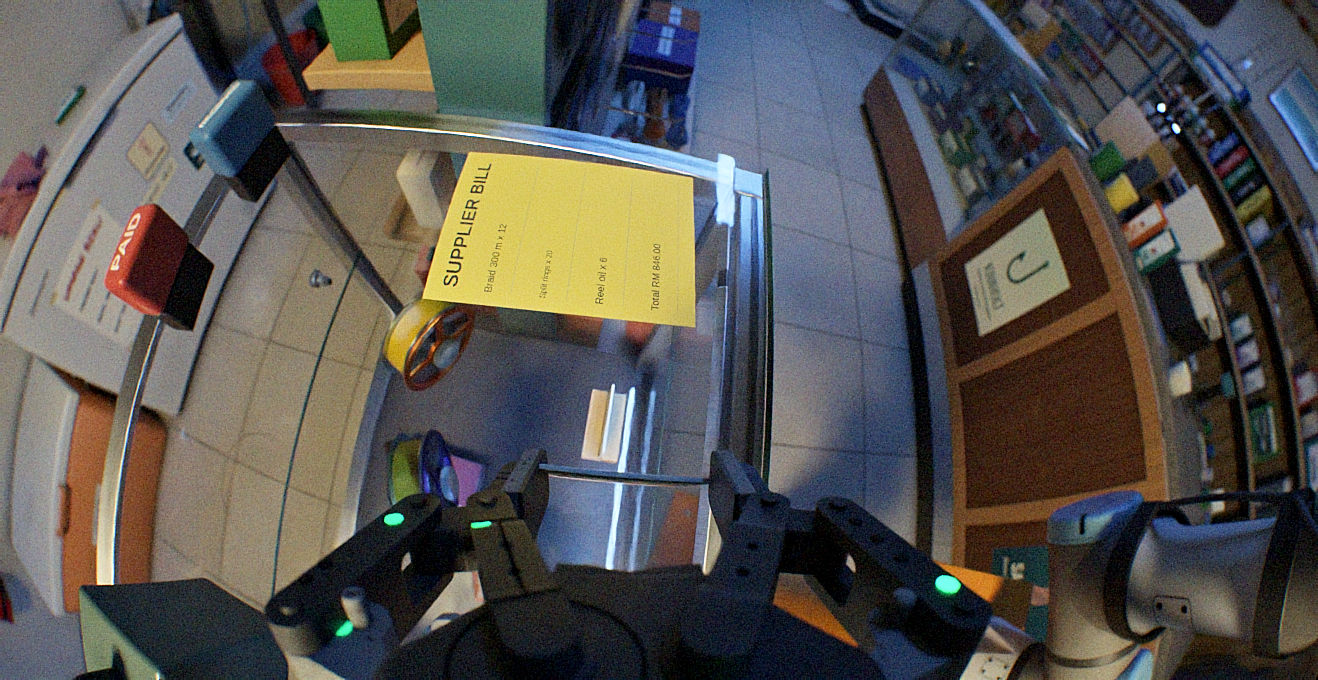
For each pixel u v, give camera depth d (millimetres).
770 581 65
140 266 110
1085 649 129
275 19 856
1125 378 545
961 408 1100
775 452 1192
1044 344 812
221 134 146
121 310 530
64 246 294
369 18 260
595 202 244
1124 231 594
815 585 96
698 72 1812
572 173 250
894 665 51
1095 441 601
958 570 302
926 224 1413
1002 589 300
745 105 1773
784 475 1170
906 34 1534
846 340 1388
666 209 252
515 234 226
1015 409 884
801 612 494
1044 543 664
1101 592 129
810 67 2071
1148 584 95
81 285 370
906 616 59
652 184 257
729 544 78
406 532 80
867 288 1498
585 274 225
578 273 225
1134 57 1107
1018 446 844
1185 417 434
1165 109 537
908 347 1438
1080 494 602
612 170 256
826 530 94
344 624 54
